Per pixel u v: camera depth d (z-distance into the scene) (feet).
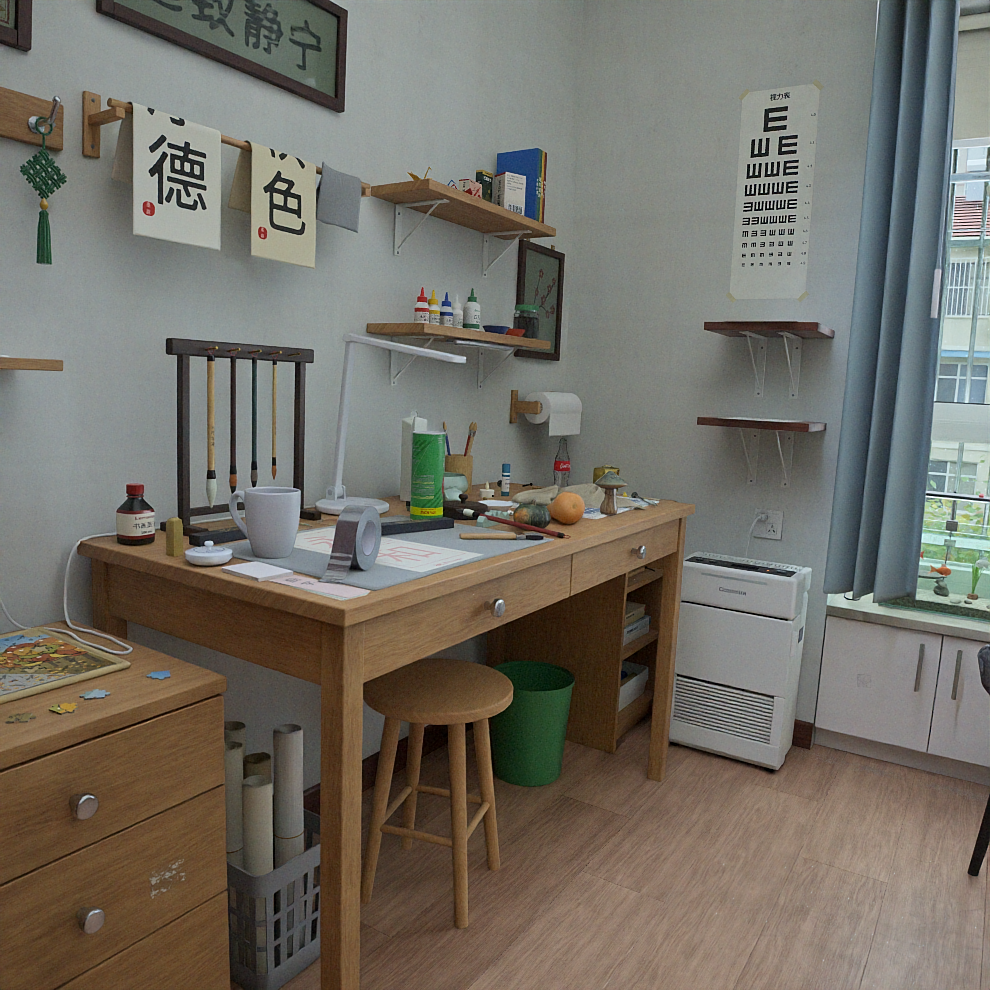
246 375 5.174
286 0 5.043
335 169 5.624
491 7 6.959
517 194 6.819
